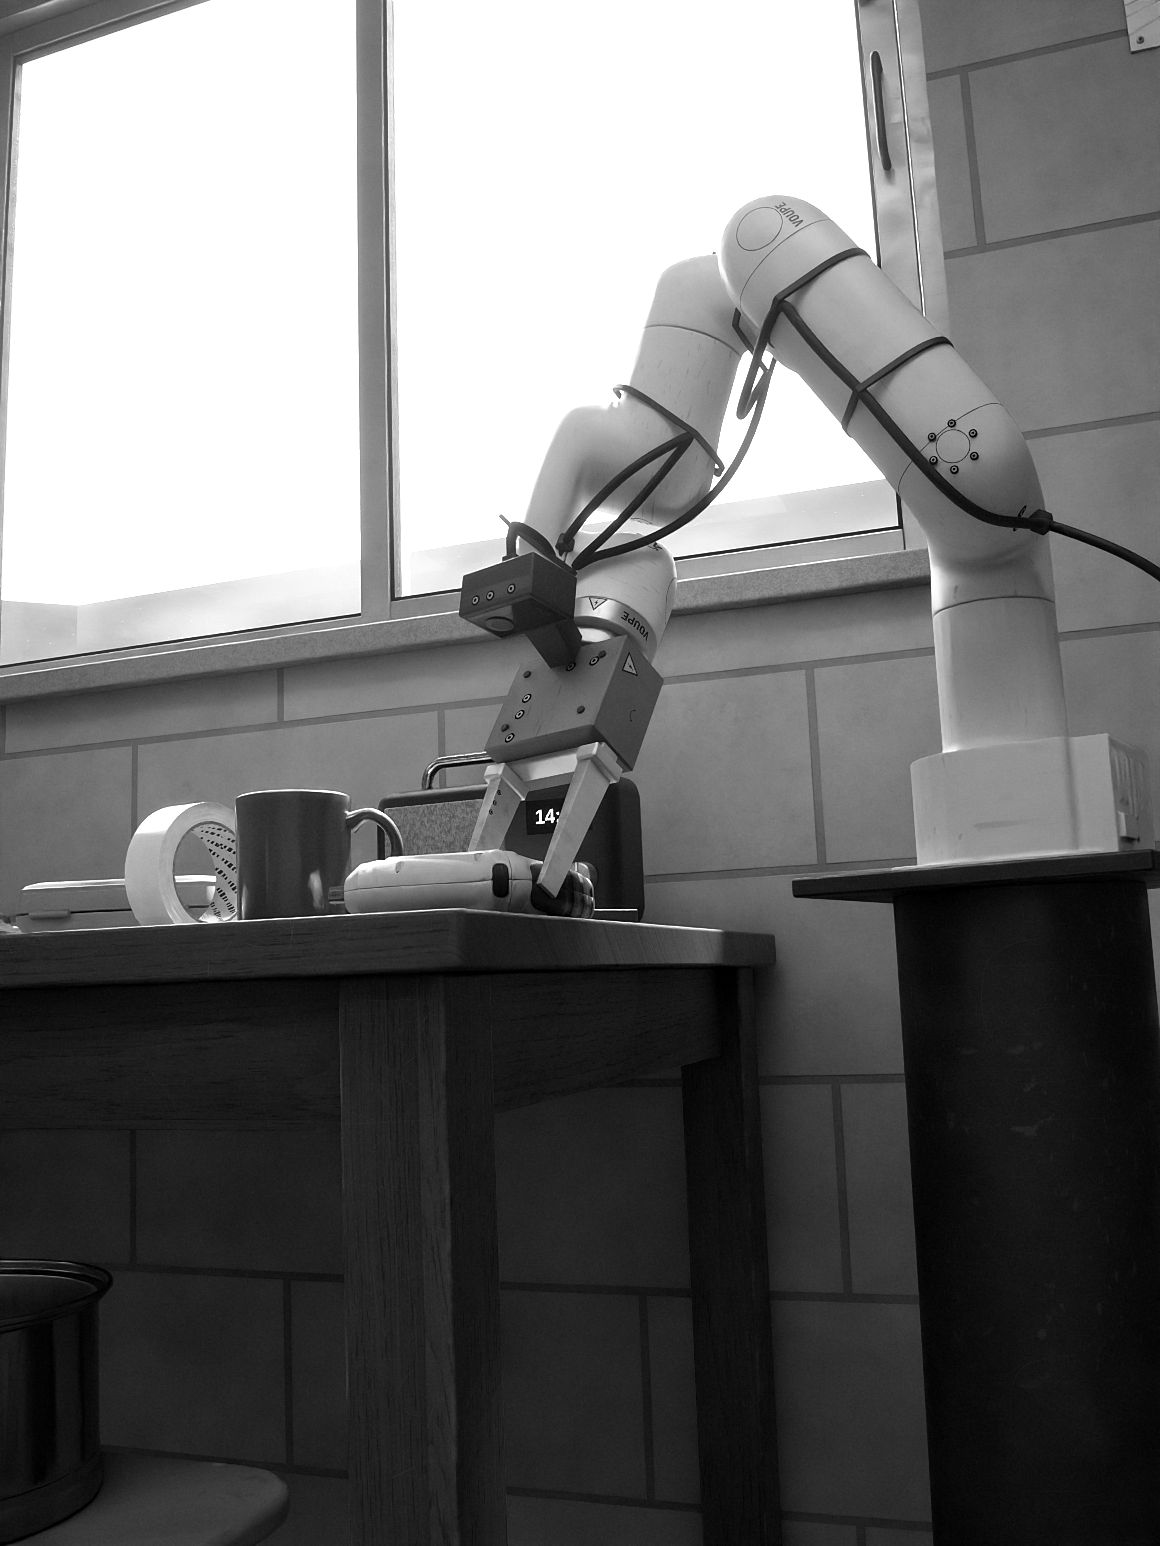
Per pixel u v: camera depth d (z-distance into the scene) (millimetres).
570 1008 900
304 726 1564
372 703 1538
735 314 968
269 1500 691
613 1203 1373
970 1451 796
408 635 1499
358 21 1782
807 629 1379
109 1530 655
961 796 853
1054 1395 771
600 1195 1379
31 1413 658
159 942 716
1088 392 1313
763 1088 1337
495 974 791
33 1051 784
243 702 1596
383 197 1733
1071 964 803
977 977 818
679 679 1419
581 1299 1372
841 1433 1271
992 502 814
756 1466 1197
